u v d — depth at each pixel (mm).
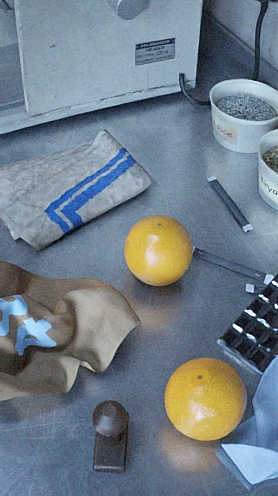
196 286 664
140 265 617
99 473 508
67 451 522
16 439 528
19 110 840
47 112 845
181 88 898
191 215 743
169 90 911
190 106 916
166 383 577
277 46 839
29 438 530
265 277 668
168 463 517
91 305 596
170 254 608
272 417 539
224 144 840
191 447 529
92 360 580
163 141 849
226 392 486
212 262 686
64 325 579
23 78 787
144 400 563
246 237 719
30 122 841
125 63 837
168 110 906
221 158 826
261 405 550
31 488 495
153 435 537
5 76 892
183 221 735
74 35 765
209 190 777
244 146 824
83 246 701
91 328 592
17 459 514
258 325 615
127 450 525
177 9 803
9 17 853
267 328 614
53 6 718
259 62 829
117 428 469
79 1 729
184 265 625
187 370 503
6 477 500
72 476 505
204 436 495
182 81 894
